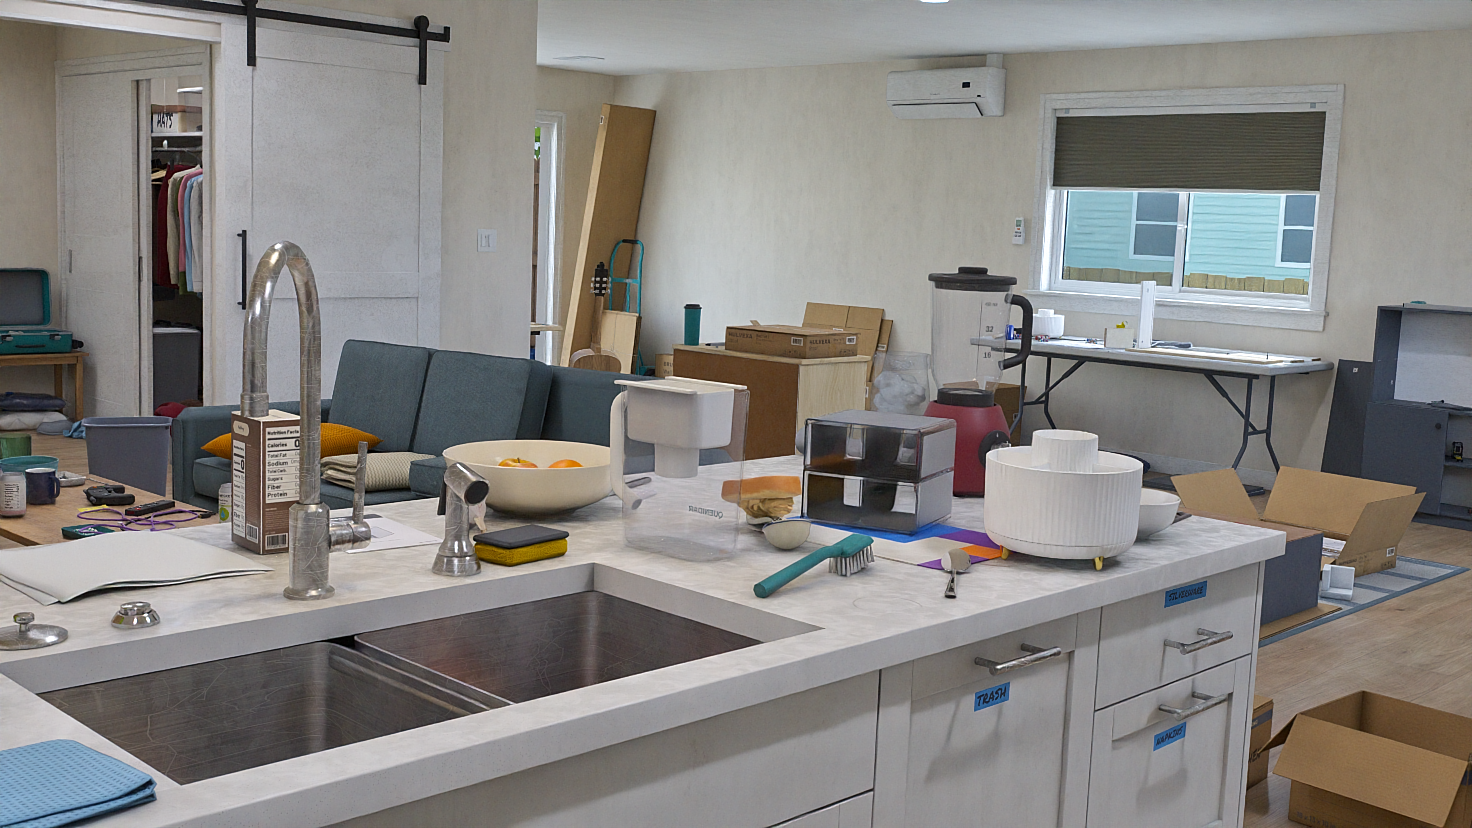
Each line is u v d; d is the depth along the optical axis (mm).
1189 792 2285
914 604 1801
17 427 8658
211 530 2046
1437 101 7668
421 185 7358
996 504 2049
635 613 1904
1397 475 7604
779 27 8598
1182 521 2399
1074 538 1992
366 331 7244
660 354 11614
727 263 11258
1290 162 8254
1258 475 8440
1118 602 2053
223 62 6595
